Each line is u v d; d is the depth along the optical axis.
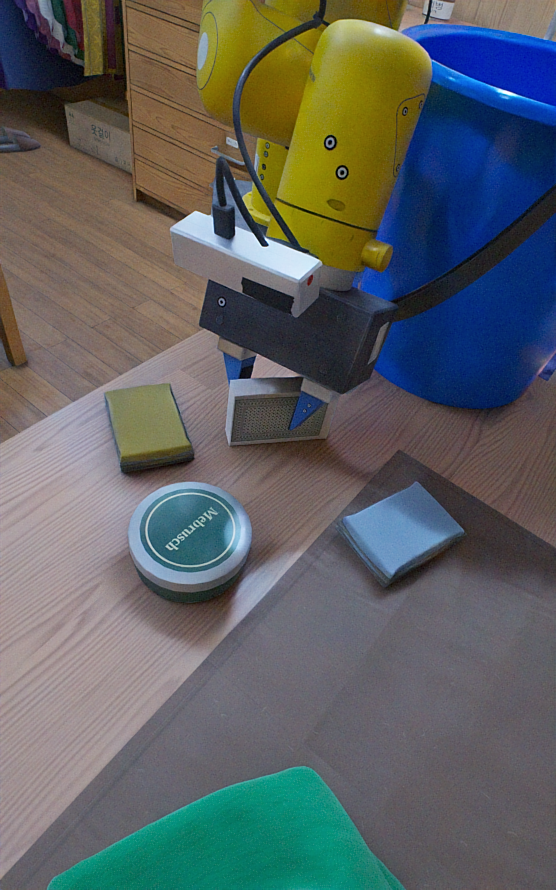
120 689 0.318
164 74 2.045
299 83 0.345
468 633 0.375
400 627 0.371
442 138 0.382
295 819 0.257
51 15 2.318
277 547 0.400
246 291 0.301
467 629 0.377
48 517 0.387
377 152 0.316
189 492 0.378
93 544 0.378
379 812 0.295
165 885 0.251
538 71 0.499
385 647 0.359
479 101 0.337
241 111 0.352
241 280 0.298
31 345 1.769
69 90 3.268
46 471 0.414
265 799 0.268
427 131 0.392
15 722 0.298
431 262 0.441
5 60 2.558
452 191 0.396
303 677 0.338
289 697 0.329
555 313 0.449
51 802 0.276
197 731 0.308
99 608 0.349
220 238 0.296
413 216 0.434
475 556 0.420
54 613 0.342
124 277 2.112
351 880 0.234
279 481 0.442
